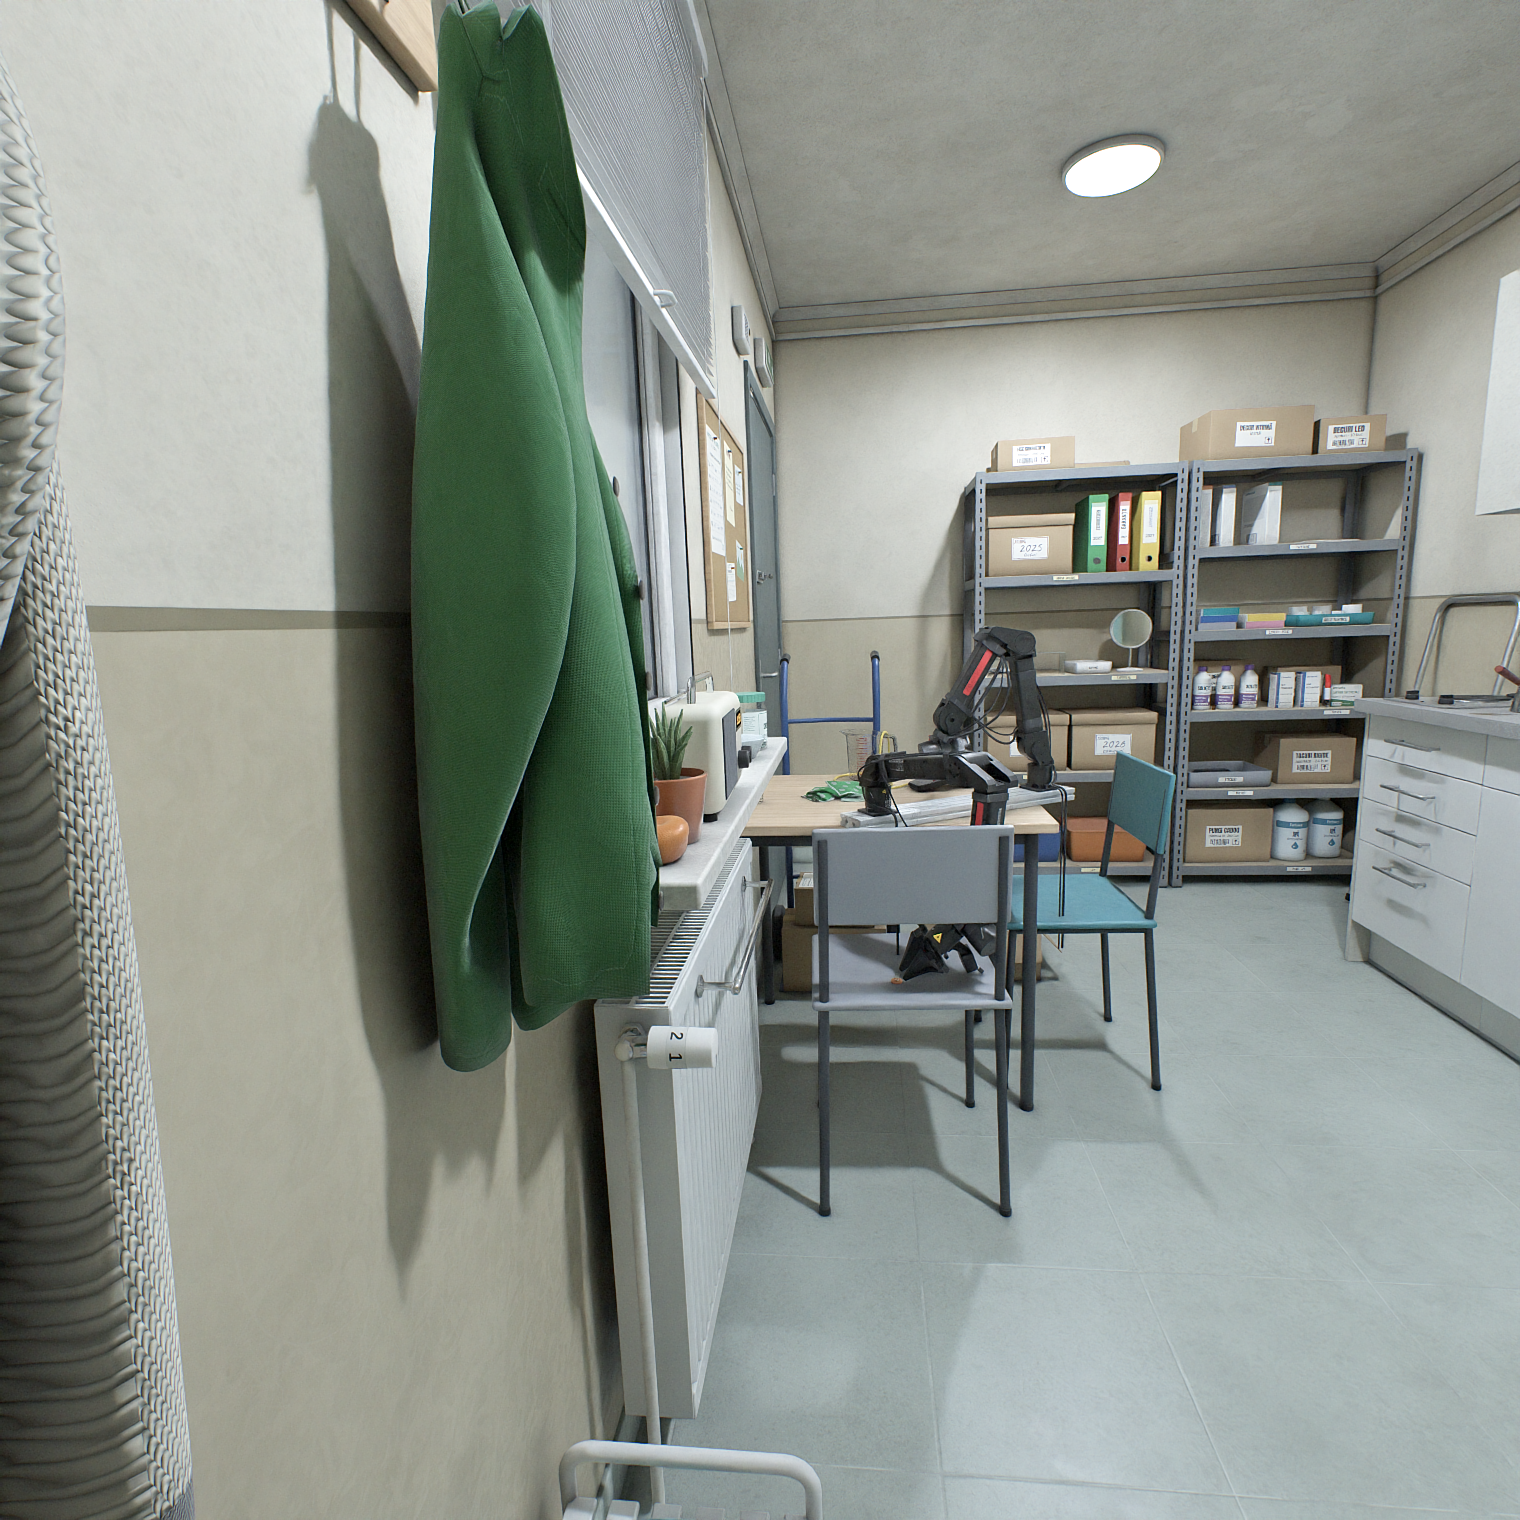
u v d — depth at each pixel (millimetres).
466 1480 740
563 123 596
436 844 617
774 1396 1309
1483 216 2924
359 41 616
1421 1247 1562
